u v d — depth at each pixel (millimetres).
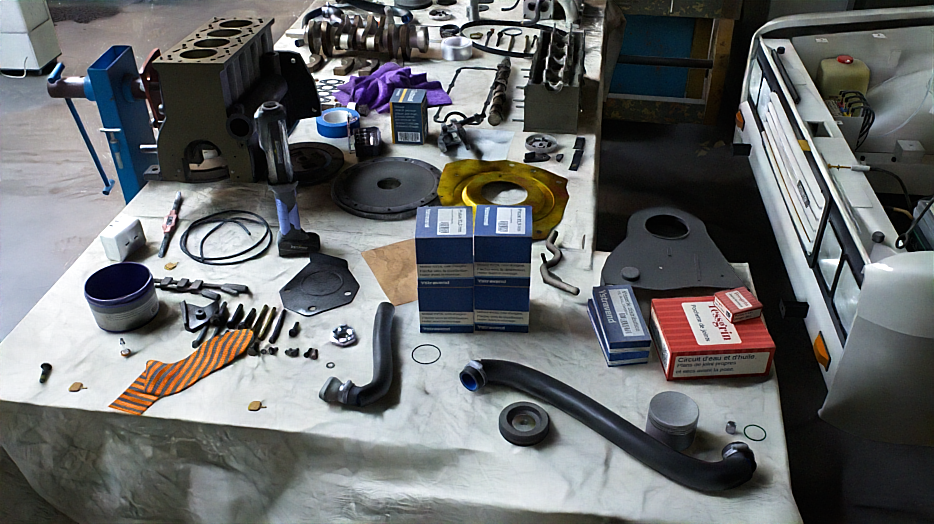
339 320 1675
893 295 1770
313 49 2751
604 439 1409
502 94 2427
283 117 1677
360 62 2750
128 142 2064
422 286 1572
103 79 1963
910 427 1936
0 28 4519
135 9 5569
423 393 1504
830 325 2050
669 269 1715
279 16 5411
